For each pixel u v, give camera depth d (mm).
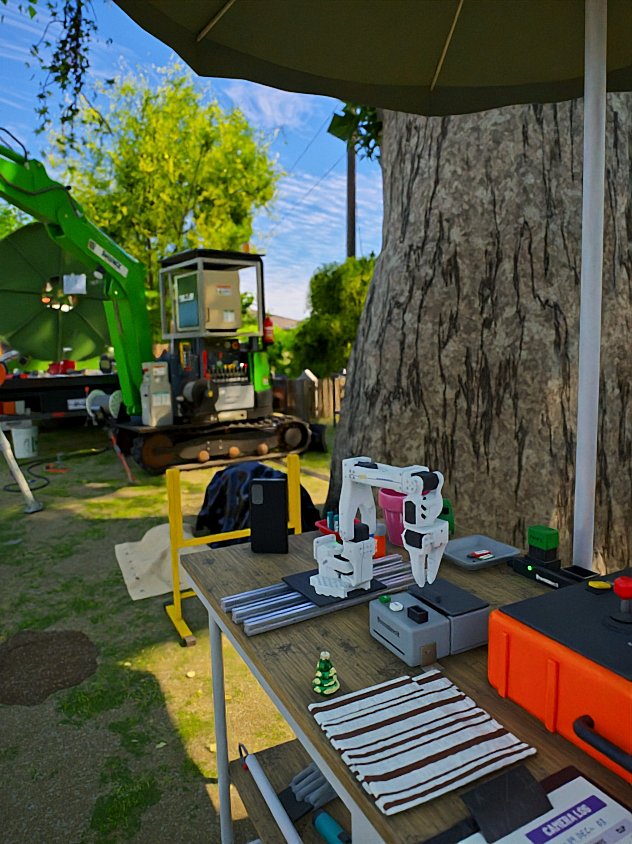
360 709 746
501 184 2744
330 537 1116
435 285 2885
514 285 2697
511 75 2074
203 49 1818
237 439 6396
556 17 1810
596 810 565
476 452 2787
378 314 3180
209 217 18396
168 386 5761
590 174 1091
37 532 4111
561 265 2671
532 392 2634
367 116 3411
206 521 3960
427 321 2892
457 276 2844
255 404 6400
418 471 896
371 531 1032
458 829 551
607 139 2712
